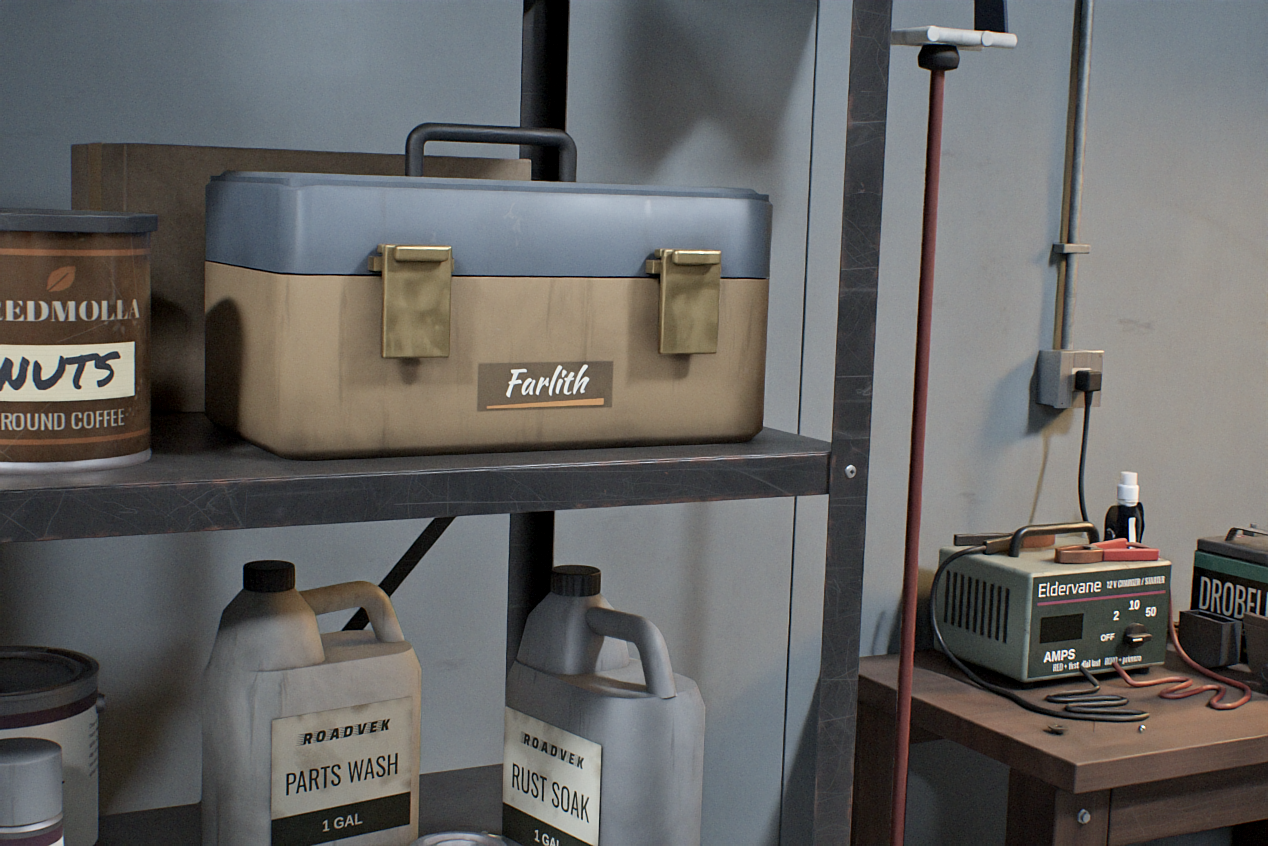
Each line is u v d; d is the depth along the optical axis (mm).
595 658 1613
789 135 2486
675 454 1379
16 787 1283
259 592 1599
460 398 1326
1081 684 2535
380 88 2203
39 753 1305
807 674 2616
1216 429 2940
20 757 1295
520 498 1302
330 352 1275
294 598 1609
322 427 1279
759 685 2579
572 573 1624
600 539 2427
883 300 2596
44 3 2008
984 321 2687
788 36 2465
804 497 2575
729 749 2569
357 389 1288
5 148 2008
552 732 1587
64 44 2023
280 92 2145
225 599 2192
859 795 2567
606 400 1384
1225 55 2846
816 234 2528
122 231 1203
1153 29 2770
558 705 1579
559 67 1885
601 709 1537
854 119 1392
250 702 1572
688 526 2489
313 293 1264
